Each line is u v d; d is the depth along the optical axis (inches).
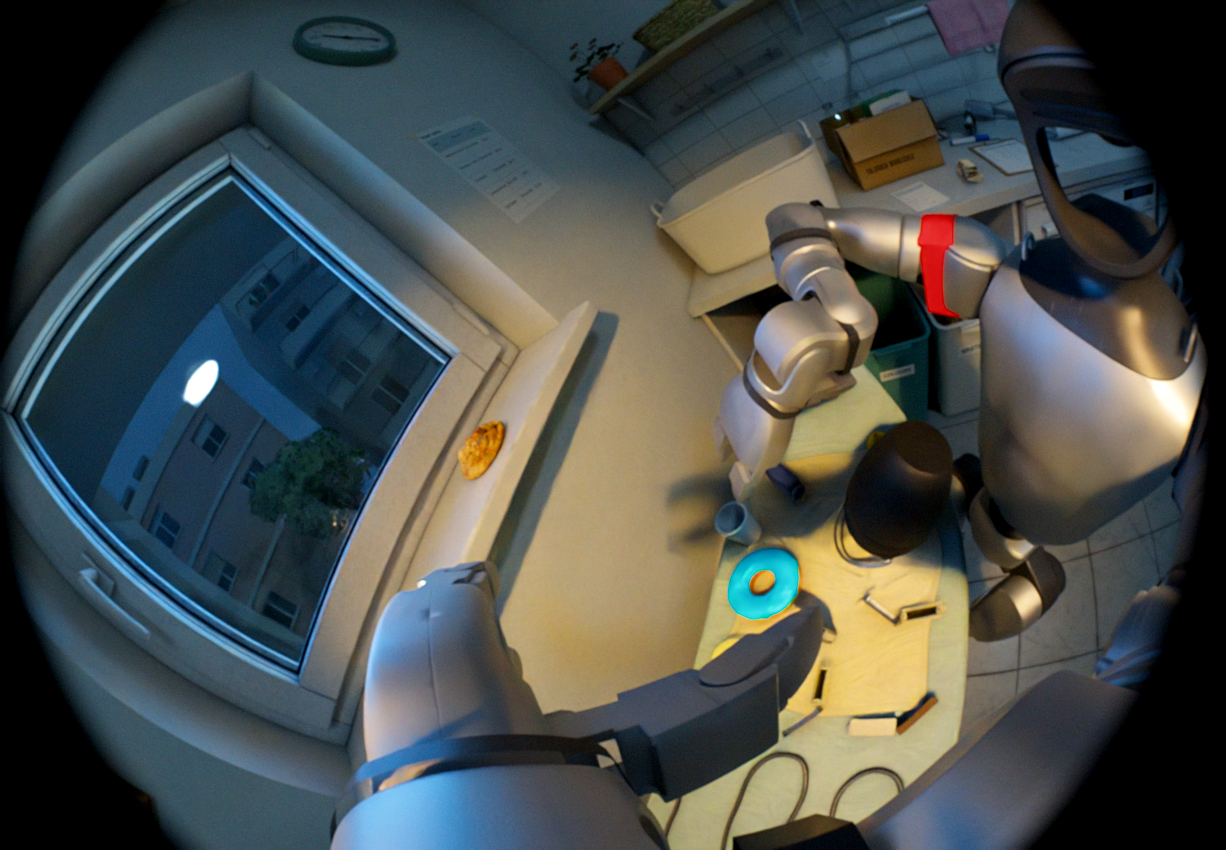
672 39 20.97
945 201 14.68
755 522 16.22
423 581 4.46
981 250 5.02
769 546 15.94
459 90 19.51
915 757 4.33
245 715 6.03
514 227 21.33
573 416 21.63
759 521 17.26
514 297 21.58
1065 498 3.30
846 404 16.97
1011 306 4.40
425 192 16.64
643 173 38.85
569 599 18.30
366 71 12.93
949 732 4.02
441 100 18.06
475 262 19.77
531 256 21.91
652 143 39.19
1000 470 7.01
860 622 10.03
